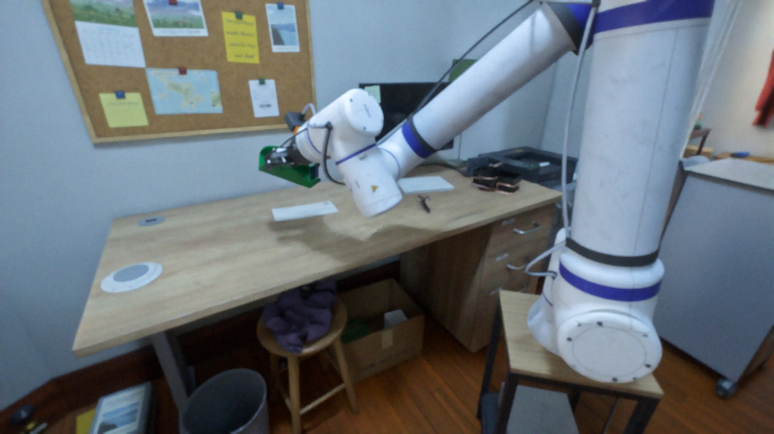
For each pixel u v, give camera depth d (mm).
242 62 1156
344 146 648
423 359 1501
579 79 2024
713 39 1486
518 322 897
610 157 482
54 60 920
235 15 1093
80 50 931
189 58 1071
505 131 2078
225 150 1238
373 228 1071
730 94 3363
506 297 994
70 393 1224
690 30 399
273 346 986
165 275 817
